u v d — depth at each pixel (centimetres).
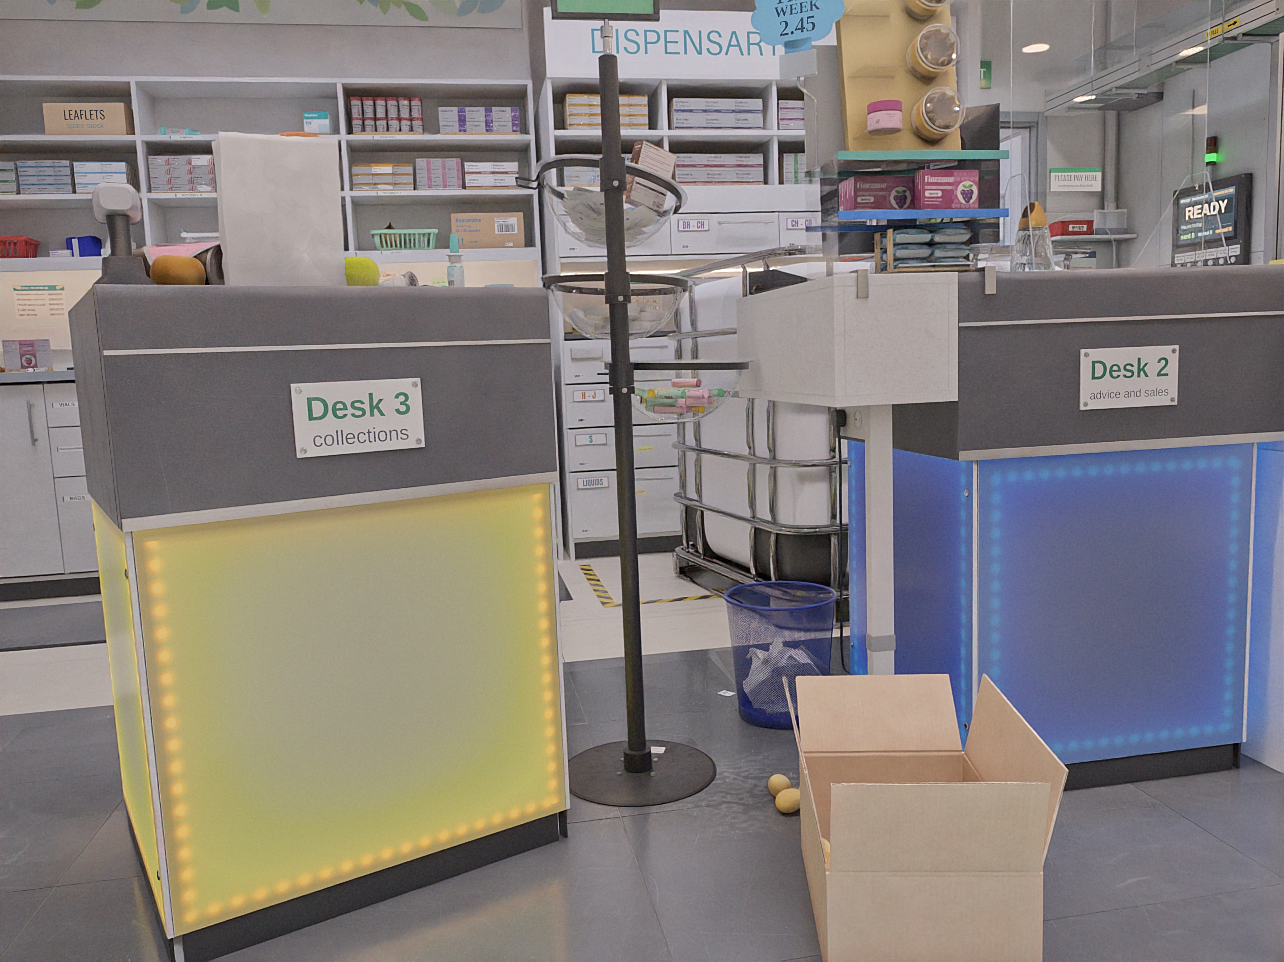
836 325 168.3
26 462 384.6
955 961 130.4
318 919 154.4
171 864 140.7
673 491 430.0
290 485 144.7
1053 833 173.2
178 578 138.1
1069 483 180.8
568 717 239.5
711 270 334.0
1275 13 396.4
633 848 174.0
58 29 425.5
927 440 186.3
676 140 423.5
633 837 178.0
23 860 178.8
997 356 174.3
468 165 439.4
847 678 176.8
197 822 142.2
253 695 145.1
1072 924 145.9
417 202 453.6
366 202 447.9
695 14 409.4
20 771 220.1
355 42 447.6
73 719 252.6
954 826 126.3
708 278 388.2
